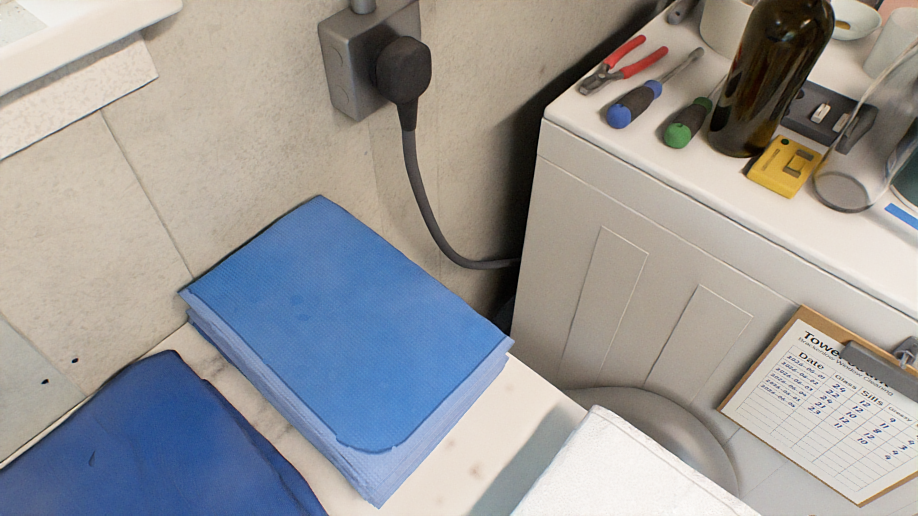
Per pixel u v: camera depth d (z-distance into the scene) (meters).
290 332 0.608
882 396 0.755
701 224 0.797
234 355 0.626
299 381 0.576
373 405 0.563
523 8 0.904
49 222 0.514
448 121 0.911
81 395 0.644
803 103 0.869
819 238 0.724
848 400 0.796
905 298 0.675
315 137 0.708
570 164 0.892
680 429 1.014
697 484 0.537
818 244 0.718
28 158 0.473
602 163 0.849
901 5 0.957
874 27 0.951
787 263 0.745
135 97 0.513
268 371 0.580
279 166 0.688
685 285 0.886
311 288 0.640
